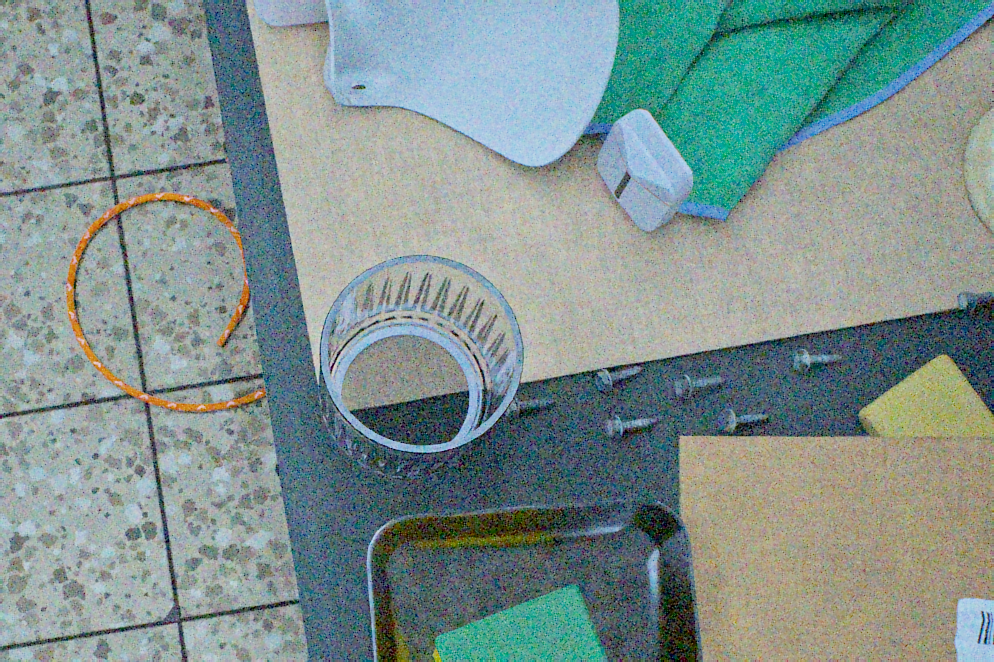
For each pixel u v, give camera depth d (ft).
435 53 2.190
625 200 2.146
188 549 5.119
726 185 2.160
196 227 5.280
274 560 5.115
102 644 5.073
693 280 2.190
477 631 1.999
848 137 2.222
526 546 2.132
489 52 2.180
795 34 2.199
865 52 2.229
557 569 2.130
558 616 2.002
